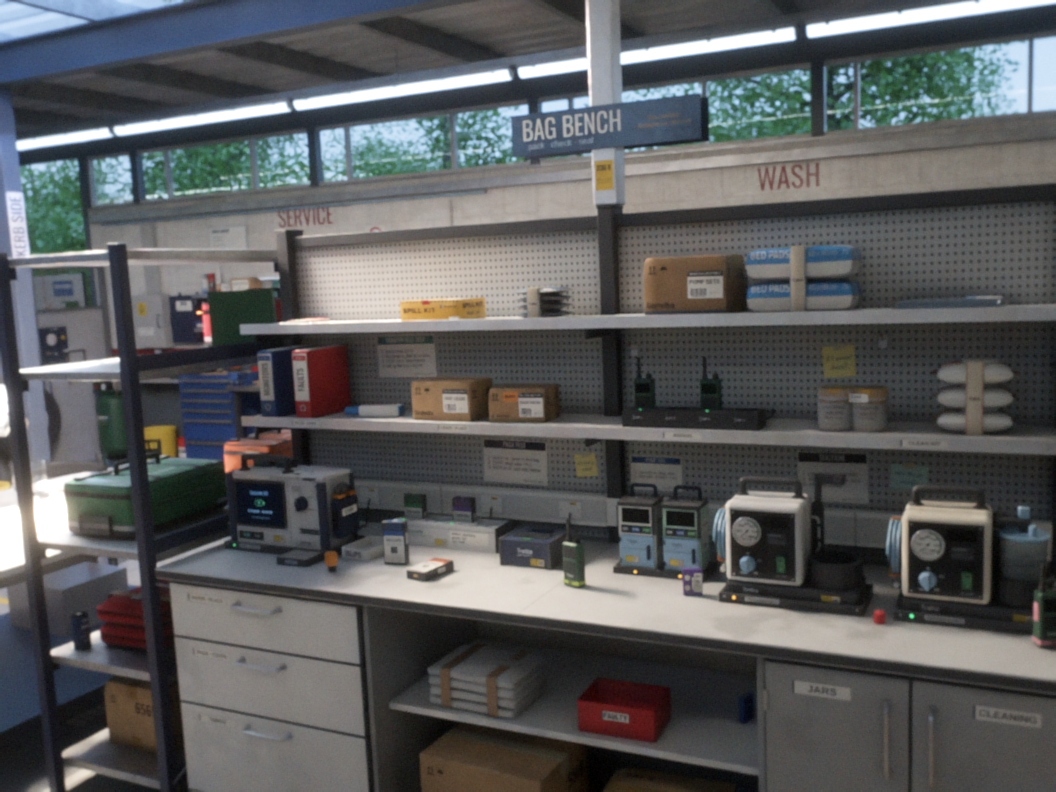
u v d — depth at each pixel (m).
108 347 10.195
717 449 3.043
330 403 3.468
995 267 2.640
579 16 6.136
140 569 3.164
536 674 2.912
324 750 2.971
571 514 3.232
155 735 3.237
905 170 6.712
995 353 2.668
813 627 2.374
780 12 6.148
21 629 4.611
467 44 7.146
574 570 2.737
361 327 3.240
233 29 5.271
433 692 2.916
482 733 2.993
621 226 3.061
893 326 2.772
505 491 3.335
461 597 2.713
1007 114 6.442
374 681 2.894
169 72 7.562
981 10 5.103
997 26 6.383
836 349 2.847
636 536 2.835
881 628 2.348
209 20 5.333
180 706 3.531
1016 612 2.285
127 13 5.506
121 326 3.057
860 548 2.893
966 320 2.445
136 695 3.516
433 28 6.782
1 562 3.593
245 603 3.032
